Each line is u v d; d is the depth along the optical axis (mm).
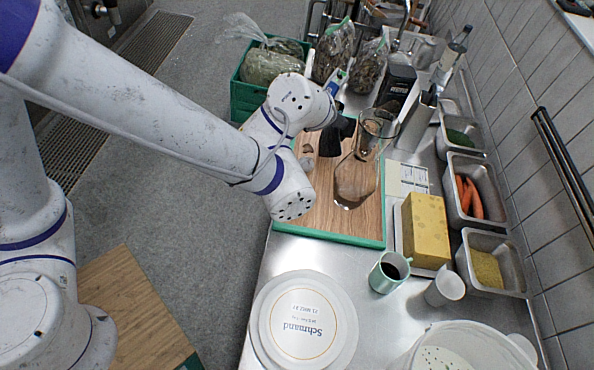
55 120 2168
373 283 853
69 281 655
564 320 772
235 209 1951
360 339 786
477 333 627
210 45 2942
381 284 825
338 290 836
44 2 290
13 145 487
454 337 662
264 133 693
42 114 1958
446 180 1092
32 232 597
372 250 937
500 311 879
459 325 618
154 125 396
